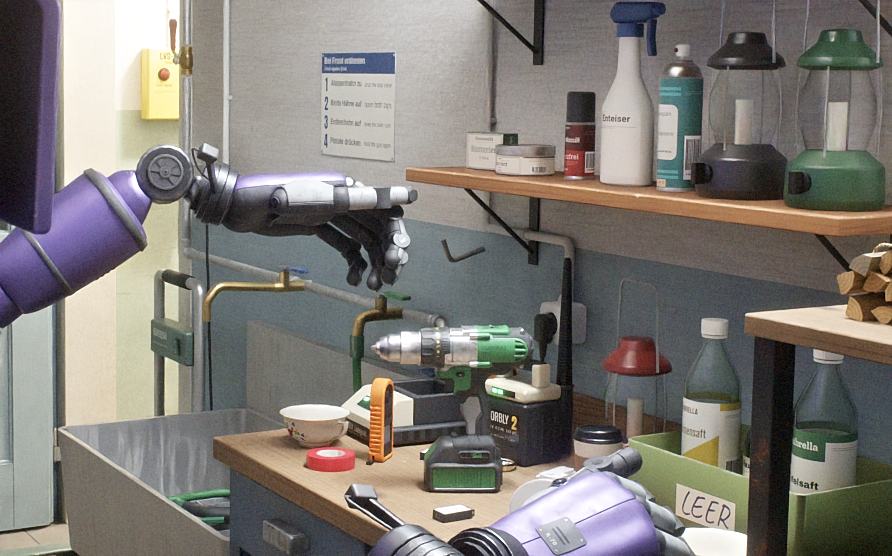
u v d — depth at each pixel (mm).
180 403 3899
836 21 1926
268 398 3363
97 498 3045
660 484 1892
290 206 2134
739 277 2096
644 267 2273
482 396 2088
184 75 3799
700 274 2165
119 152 4845
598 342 2376
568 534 1385
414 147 2843
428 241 2811
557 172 2406
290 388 3265
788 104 2004
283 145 3329
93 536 3097
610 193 2023
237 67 3526
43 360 4664
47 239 2074
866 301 1521
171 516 2681
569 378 2295
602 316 2365
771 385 1540
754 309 2073
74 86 4652
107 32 4686
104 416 4796
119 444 3314
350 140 3057
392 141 2911
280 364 3304
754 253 2069
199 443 3403
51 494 4739
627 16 2116
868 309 1517
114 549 2986
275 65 3349
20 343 4625
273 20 3350
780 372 1541
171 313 4981
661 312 2242
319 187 2138
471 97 2667
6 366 4622
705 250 2154
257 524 2275
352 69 3039
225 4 3532
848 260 1923
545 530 1383
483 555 1361
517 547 1335
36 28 1032
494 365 2076
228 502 2978
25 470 4669
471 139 2470
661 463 1889
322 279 3189
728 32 2098
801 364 2000
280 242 3359
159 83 4819
